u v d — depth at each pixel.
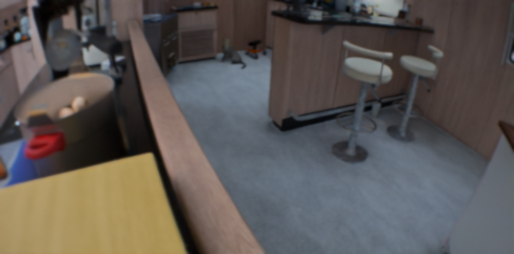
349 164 2.111
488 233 0.887
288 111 2.341
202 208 0.308
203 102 2.890
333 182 1.927
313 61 2.212
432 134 2.589
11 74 2.235
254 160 2.102
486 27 1.905
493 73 1.974
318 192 1.836
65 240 0.192
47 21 0.410
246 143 2.288
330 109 2.570
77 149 0.453
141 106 0.794
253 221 1.599
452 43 2.326
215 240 0.272
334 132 2.508
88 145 0.471
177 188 0.335
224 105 2.850
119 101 0.820
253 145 2.269
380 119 2.787
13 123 0.671
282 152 2.208
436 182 1.934
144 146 0.622
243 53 4.512
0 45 1.987
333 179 1.955
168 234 0.220
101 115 0.487
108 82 0.574
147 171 0.288
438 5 2.331
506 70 1.830
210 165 0.377
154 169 0.292
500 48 1.830
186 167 0.369
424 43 2.650
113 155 0.545
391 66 2.722
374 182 1.935
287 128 2.472
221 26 4.235
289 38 1.997
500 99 1.961
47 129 0.395
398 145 2.376
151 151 0.608
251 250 0.264
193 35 3.795
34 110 0.364
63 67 0.447
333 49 2.248
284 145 2.292
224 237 0.276
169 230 0.224
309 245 1.462
